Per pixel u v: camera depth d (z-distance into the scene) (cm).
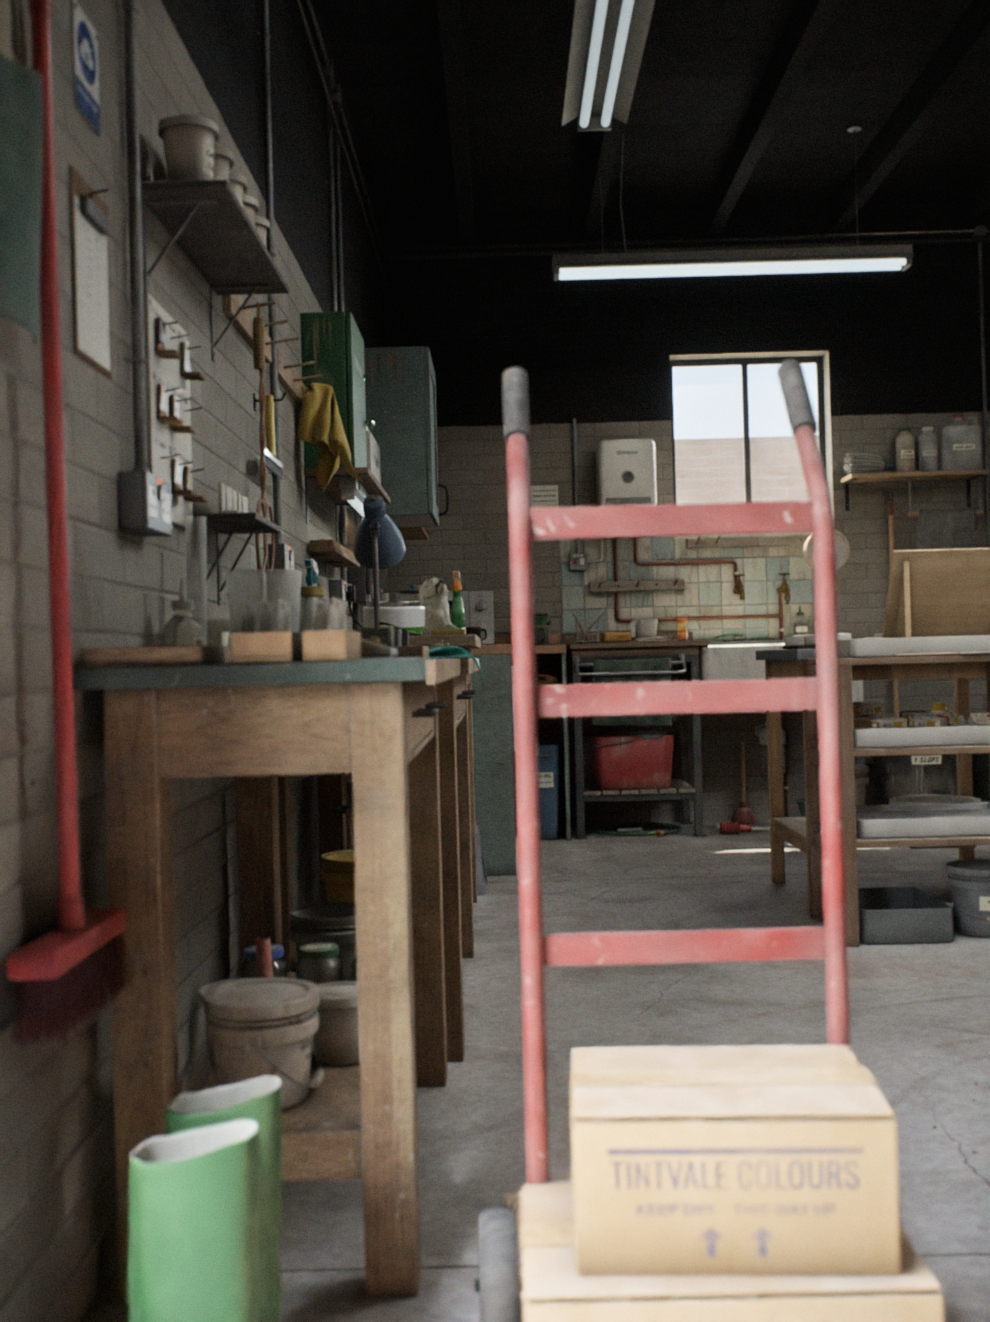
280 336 352.6
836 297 665.1
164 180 231.6
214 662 181.3
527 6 457.2
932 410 664.3
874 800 662.9
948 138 586.4
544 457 665.5
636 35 356.1
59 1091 165.7
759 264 565.9
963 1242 187.5
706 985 336.1
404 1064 176.0
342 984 212.9
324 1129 177.5
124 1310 174.2
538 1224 135.4
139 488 198.2
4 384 153.6
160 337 217.8
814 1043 284.1
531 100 534.5
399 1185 175.9
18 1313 150.2
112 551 194.6
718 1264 123.1
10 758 152.3
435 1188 211.7
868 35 485.7
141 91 217.9
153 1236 127.5
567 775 606.2
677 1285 121.7
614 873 512.3
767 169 618.2
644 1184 123.6
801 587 663.2
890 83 527.6
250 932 262.3
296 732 177.3
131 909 176.4
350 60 494.6
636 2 339.9
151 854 176.5
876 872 498.4
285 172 368.8
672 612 663.6
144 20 221.0
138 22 217.2
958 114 560.2
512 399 158.5
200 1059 240.6
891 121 558.1
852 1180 122.4
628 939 148.2
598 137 557.9
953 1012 305.2
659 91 529.2
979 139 588.5
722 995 325.9
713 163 608.7
